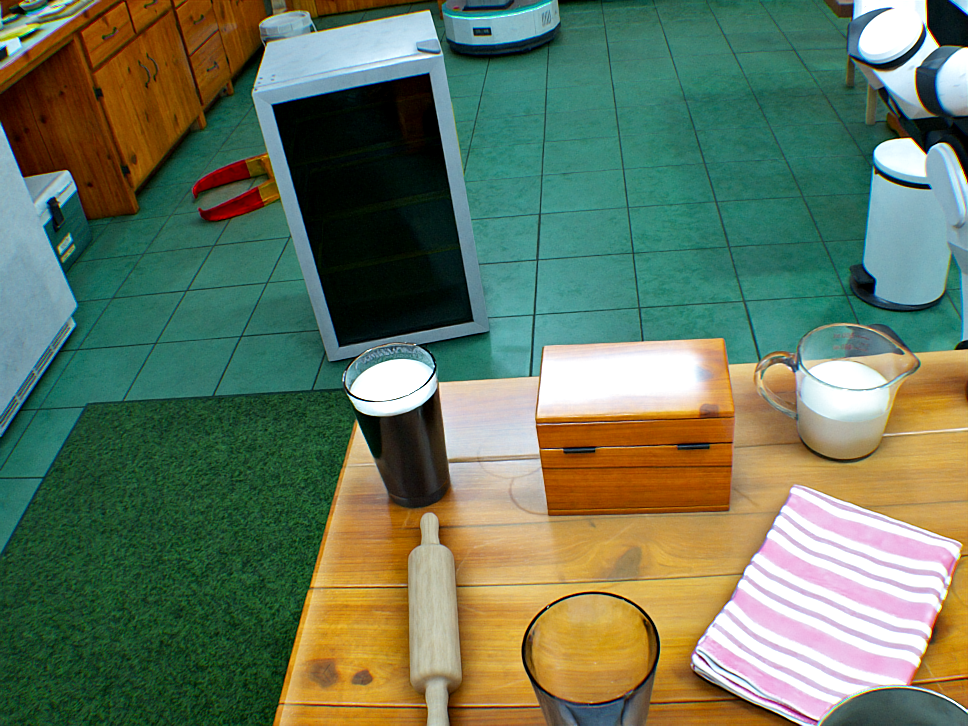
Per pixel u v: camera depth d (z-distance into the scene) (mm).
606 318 2637
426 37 2269
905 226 2326
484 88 4284
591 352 838
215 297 3056
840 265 2693
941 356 950
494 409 989
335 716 707
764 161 3306
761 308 2573
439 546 790
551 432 785
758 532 799
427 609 733
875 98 3391
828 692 644
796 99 3744
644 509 833
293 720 708
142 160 3760
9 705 1784
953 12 1102
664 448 782
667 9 4993
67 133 3510
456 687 701
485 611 775
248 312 2945
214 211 3525
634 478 809
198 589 2006
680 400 768
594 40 4672
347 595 809
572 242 3007
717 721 656
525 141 3713
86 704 1773
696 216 3038
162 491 2291
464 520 864
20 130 3509
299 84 2125
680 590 762
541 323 2662
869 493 813
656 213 3089
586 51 4540
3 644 1927
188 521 2190
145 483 2325
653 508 831
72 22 3166
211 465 2349
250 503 2214
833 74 3938
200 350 2806
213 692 1773
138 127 3726
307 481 2252
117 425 2546
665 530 818
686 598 754
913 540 735
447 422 982
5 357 2549
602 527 833
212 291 3092
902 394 912
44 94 3401
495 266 2951
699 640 718
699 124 3640
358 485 922
